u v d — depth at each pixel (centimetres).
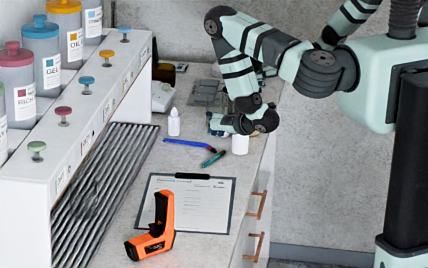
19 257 229.5
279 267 412.2
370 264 409.2
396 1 253.3
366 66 251.2
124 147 307.3
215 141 310.4
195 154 302.6
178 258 251.1
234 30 265.6
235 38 266.3
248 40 263.5
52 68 260.9
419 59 252.9
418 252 261.9
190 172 292.3
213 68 356.6
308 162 397.6
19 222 225.4
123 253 253.6
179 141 308.4
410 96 245.8
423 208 258.5
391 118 257.3
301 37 376.4
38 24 258.6
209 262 249.2
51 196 224.0
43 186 219.8
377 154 389.3
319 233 410.0
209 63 389.5
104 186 285.1
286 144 396.5
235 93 274.1
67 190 280.4
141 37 302.2
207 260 250.0
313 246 412.9
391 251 262.3
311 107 387.4
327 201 403.0
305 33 375.4
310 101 386.5
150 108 317.3
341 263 412.2
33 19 258.1
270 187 382.7
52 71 261.2
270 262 415.7
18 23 273.2
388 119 257.1
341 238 408.6
